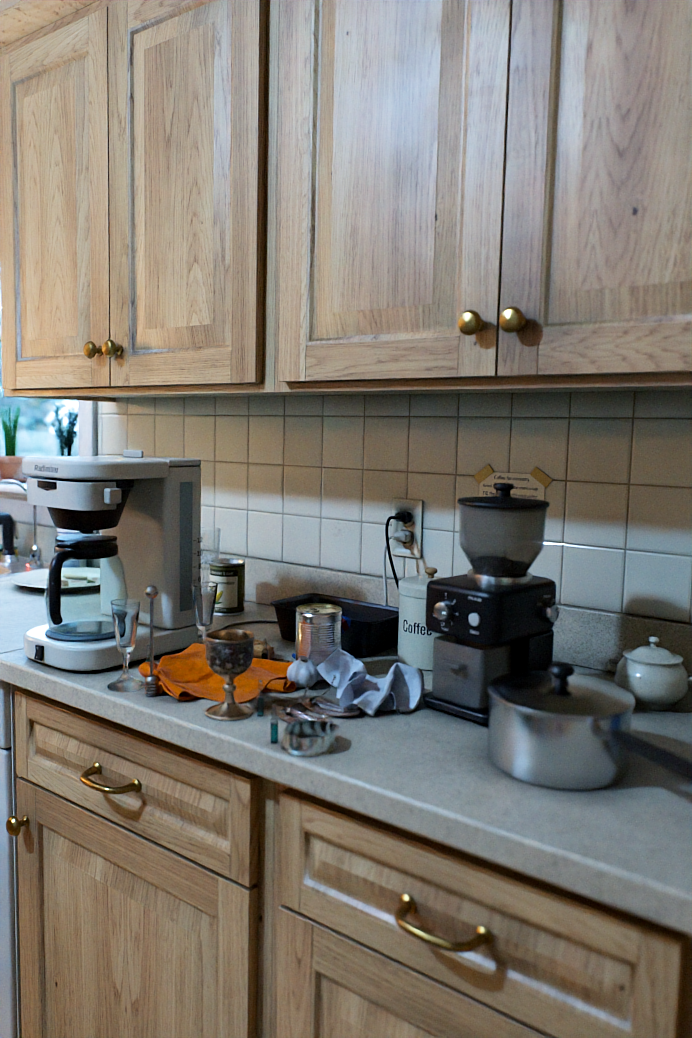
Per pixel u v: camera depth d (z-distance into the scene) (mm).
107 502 1264
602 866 751
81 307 1658
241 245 1374
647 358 985
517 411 1449
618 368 1007
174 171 1462
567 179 1034
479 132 1097
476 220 1109
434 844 909
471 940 849
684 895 707
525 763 919
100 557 1335
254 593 1856
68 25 1615
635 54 970
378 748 1016
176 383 1496
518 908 839
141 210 1527
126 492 1350
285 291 1323
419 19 1141
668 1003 751
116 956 1276
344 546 1707
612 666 1231
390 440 1618
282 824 1035
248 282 1371
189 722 1092
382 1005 958
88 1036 1339
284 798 1030
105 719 1274
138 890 1235
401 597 1379
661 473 1306
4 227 1800
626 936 771
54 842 1368
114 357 1600
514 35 1058
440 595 1131
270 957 1092
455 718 1129
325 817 990
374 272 1217
